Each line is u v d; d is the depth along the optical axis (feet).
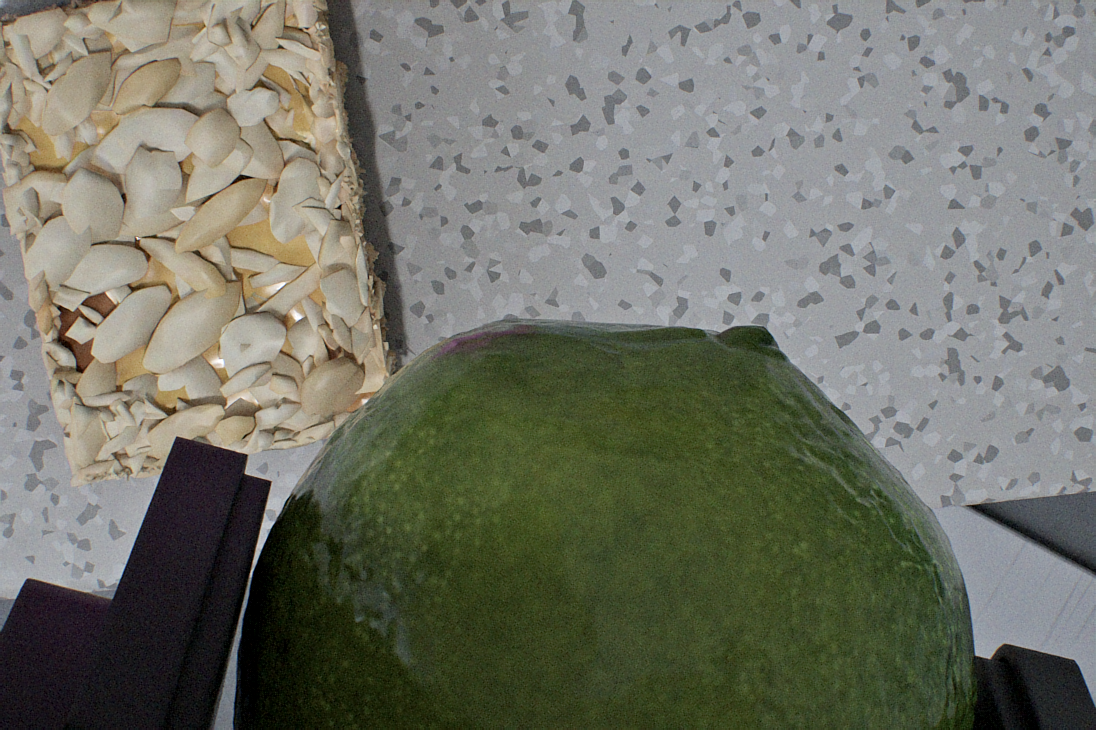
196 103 1.137
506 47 1.189
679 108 1.202
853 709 0.428
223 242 1.155
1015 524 4.224
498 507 0.429
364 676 0.432
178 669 0.400
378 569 0.434
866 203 1.220
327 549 0.448
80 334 1.166
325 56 1.131
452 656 0.422
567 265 1.218
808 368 1.239
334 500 0.452
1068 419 1.255
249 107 1.134
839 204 1.219
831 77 1.202
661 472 0.430
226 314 1.162
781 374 0.472
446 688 0.421
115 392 1.173
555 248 1.216
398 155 1.199
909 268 1.229
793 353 1.237
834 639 0.428
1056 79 1.209
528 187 1.207
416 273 1.214
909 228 1.224
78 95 1.124
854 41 1.198
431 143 1.199
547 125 1.200
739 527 0.428
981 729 0.491
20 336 1.210
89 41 1.121
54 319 1.163
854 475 0.457
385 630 0.430
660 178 1.210
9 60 1.120
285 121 1.144
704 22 1.192
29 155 1.140
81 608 0.460
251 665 0.463
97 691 0.386
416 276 1.215
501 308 1.222
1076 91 1.212
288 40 1.128
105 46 1.123
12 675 0.430
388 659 0.428
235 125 1.135
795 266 1.225
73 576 1.243
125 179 1.139
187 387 1.176
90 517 1.236
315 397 1.174
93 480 1.182
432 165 1.201
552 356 0.458
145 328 1.165
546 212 1.211
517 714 0.416
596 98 1.198
